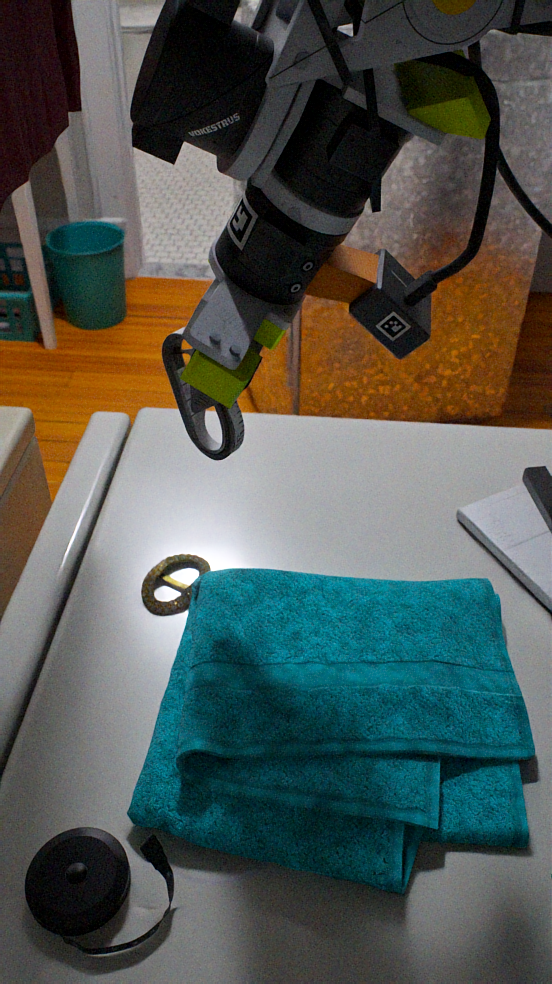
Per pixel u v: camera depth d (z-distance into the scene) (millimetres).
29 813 472
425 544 639
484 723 501
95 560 623
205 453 521
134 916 430
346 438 739
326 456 719
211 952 417
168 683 521
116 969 411
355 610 549
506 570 619
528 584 600
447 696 503
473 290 2019
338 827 453
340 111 361
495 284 2018
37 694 533
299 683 505
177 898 437
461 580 581
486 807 469
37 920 423
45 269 2627
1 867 448
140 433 742
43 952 417
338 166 368
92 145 2664
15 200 2286
